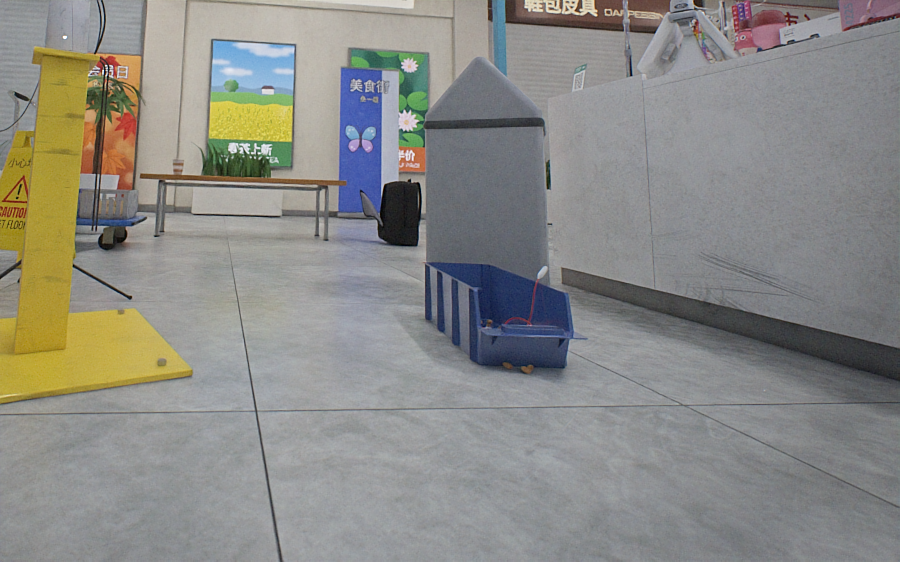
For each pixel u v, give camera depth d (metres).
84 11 1.200
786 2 7.866
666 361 1.191
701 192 1.565
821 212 1.252
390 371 1.064
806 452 0.777
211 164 6.337
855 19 1.383
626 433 0.819
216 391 0.930
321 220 5.946
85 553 0.516
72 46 1.169
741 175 1.448
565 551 0.542
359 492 0.635
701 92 1.581
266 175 6.328
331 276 2.187
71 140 1.143
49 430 0.765
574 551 0.543
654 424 0.856
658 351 1.268
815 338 1.268
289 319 1.453
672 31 1.944
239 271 2.234
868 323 1.152
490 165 1.656
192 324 1.368
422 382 1.008
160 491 0.623
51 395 0.884
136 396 0.897
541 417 0.868
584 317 1.599
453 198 1.698
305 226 4.946
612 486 0.667
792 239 1.312
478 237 1.645
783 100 1.349
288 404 0.885
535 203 1.579
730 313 1.479
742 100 1.455
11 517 0.566
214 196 6.152
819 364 1.208
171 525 0.562
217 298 1.690
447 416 0.859
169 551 0.522
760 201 1.394
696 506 0.630
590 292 2.022
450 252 1.681
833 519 0.613
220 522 0.570
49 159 1.118
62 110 1.140
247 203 6.186
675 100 1.670
